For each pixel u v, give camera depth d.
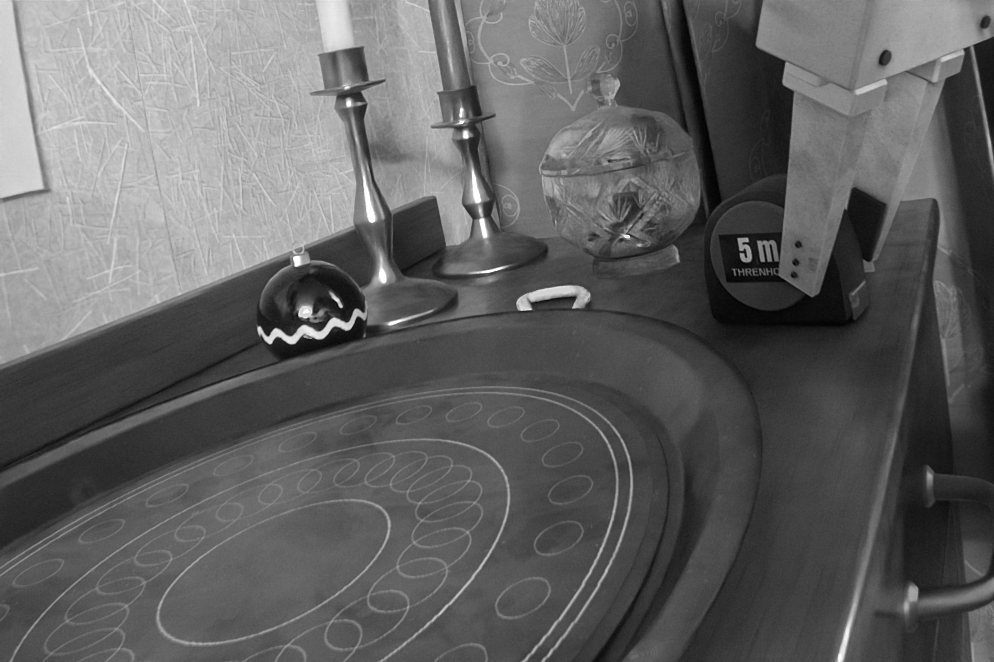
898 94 0.405
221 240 0.579
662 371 0.367
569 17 0.817
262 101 0.638
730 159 0.737
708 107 0.718
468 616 0.229
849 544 0.235
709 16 0.752
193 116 0.578
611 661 0.203
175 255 0.543
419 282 0.586
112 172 0.513
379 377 0.437
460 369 0.438
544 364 0.424
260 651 0.222
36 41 0.482
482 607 0.232
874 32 0.327
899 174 0.410
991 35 0.396
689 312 0.475
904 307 0.413
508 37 0.833
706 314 0.466
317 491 0.323
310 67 0.690
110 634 0.235
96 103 0.512
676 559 0.237
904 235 0.533
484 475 0.317
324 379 0.433
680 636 0.183
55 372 0.425
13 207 0.451
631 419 0.345
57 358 0.428
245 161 0.612
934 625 0.413
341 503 0.310
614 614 0.220
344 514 0.301
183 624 0.239
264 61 0.646
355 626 0.231
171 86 0.566
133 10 0.548
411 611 0.235
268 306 0.466
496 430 0.357
